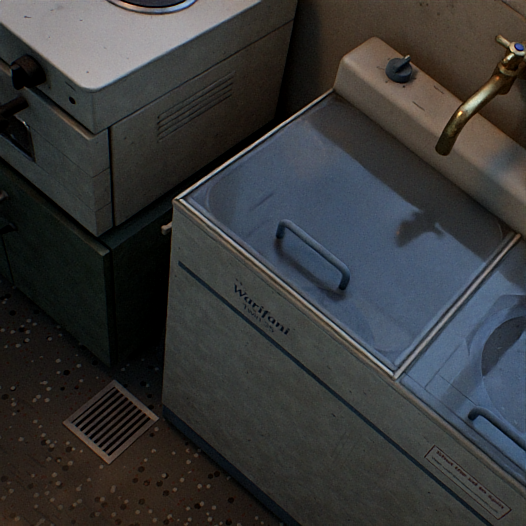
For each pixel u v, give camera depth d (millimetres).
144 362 1685
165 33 1072
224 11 1131
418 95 1162
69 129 1065
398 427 1030
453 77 1223
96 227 1218
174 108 1166
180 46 1073
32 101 1078
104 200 1184
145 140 1163
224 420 1406
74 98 1020
